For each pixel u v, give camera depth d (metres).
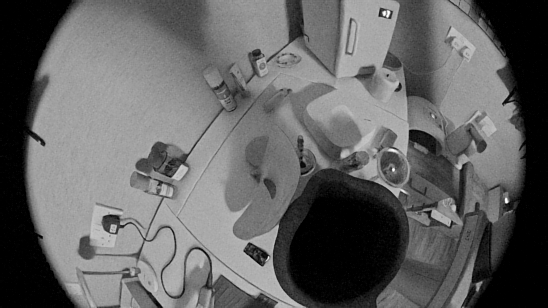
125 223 0.211
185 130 0.324
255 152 0.294
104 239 0.136
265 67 0.388
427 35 0.197
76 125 0.073
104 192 0.153
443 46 0.169
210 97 0.349
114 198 0.179
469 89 0.163
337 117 0.267
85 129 0.095
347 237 0.191
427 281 0.141
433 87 0.339
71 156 0.070
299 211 0.086
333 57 0.317
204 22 0.211
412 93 0.439
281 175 0.223
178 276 0.213
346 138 0.245
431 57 0.252
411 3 0.142
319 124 0.266
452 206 0.310
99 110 0.114
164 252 0.242
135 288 0.156
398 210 0.073
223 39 0.281
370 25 0.198
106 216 0.149
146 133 0.229
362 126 0.249
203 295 0.166
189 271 0.219
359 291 0.064
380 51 0.266
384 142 0.254
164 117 0.256
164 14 0.130
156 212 0.310
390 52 0.387
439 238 0.527
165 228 0.270
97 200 0.134
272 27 0.392
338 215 0.222
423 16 0.147
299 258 0.171
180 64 0.229
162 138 0.271
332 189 0.107
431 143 0.335
